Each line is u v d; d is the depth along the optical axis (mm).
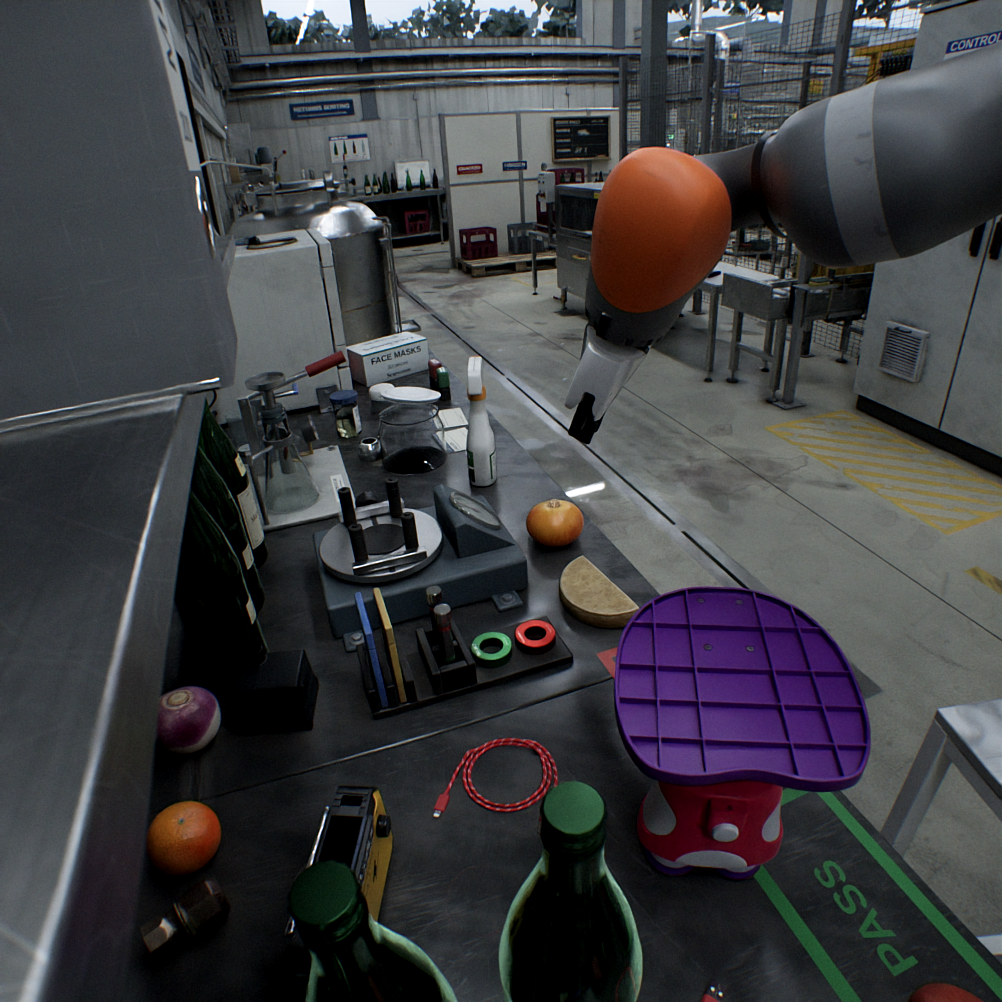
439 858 572
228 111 9027
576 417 764
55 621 124
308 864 471
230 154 7206
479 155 7667
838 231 455
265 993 473
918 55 2727
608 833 585
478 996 466
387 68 9488
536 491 1171
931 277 2938
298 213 2371
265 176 5614
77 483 181
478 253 7935
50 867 78
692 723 442
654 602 556
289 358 1507
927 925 486
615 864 557
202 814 566
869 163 416
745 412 3661
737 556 2453
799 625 521
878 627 2043
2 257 201
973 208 416
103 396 232
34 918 73
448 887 547
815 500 2774
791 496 2816
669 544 2554
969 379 2871
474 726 712
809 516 2664
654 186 524
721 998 449
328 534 937
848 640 2003
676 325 5324
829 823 572
